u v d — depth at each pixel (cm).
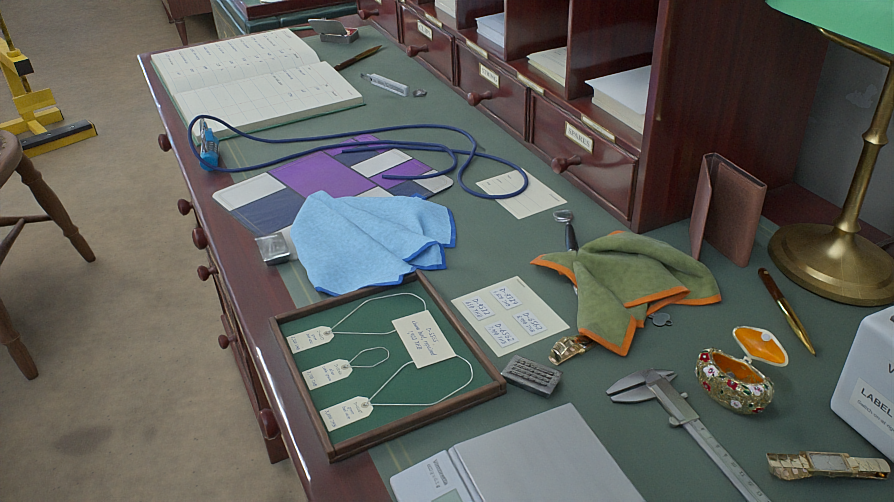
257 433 162.4
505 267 83.1
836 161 96.7
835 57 92.4
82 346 187.9
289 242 88.3
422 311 76.3
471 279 81.5
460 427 64.3
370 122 115.2
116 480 153.4
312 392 67.5
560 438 59.5
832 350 70.4
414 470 58.8
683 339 72.4
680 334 73.0
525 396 67.0
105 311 199.2
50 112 297.5
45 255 222.1
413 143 108.0
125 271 213.9
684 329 73.6
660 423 63.9
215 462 156.3
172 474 154.2
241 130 113.0
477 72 113.6
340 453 61.4
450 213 92.3
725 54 78.3
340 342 72.9
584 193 95.3
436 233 88.8
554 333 73.8
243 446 159.6
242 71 130.8
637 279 77.1
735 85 81.4
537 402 66.4
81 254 215.4
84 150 278.5
